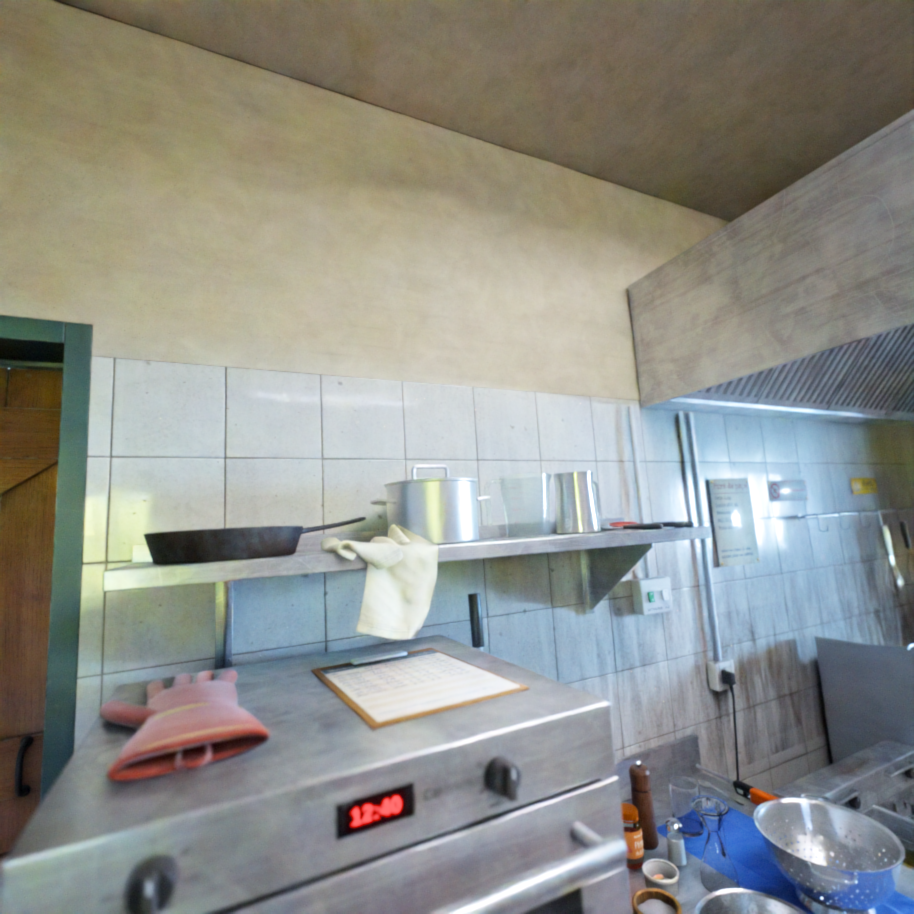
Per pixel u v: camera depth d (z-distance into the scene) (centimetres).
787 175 176.5
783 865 95.2
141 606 97.5
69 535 94.2
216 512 105.6
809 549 192.6
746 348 131.3
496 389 140.9
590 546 108.6
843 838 104.2
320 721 63.5
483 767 55.8
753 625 172.5
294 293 120.0
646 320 161.7
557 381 151.1
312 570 82.9
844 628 194.9
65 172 102.9
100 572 95.5
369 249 130.5
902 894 97.7
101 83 108.4
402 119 140.8
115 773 48.8
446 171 144.8
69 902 39.4
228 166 117.7
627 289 170.6
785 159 168.3
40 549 106.0
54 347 100.2
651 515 159.7
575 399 152.9
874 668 163.7
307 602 110.8
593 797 60.9
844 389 189.2
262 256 118.0
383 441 124.1
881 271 104.9
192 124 115.5
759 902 87.7
